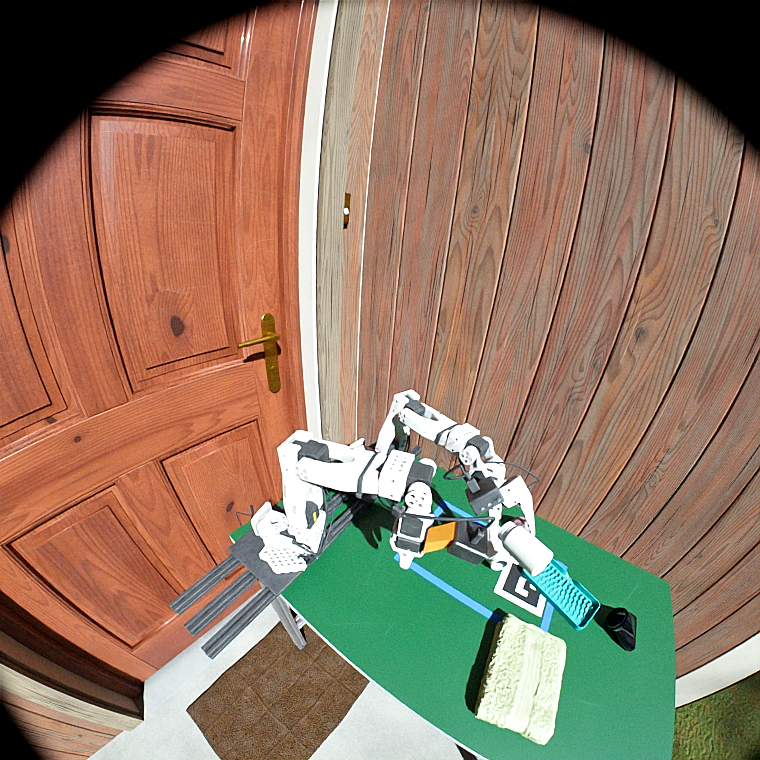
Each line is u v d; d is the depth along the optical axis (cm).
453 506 64.4
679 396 41.0
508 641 36.8
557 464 63.7
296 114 38.7
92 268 29.1
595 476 58.8
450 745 68.9
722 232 24.0
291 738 65.1
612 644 37.7
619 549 61.3
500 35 22.8
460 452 39.4
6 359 21.8
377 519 58.7
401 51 32.7
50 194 16.6
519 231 45.9
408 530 30.3
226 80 25.3
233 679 76.5
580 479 61.5
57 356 30.1
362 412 97.9
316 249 59.1
